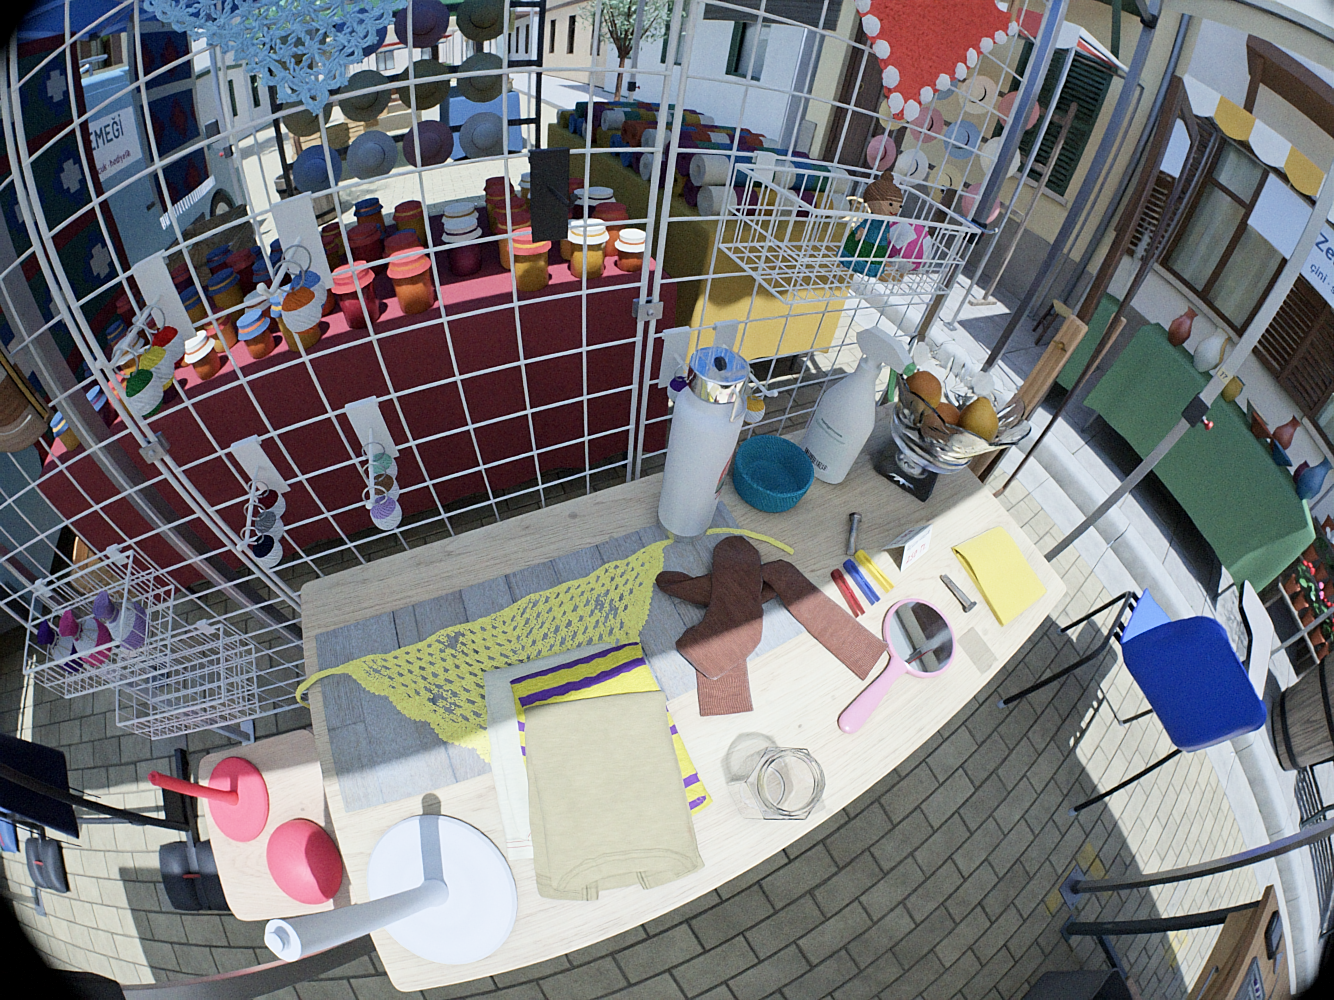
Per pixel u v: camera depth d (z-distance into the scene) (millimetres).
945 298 1356
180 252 1097
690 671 493
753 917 800
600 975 664
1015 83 2534
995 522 711
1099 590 1571
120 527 607
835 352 2370
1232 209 1478
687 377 433
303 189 1914
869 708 477
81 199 448
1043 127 1560
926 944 730
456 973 242
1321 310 952
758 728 462
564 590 533
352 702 396
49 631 198
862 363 575
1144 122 1744
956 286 3196
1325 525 1105
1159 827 845
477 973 248
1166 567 1565
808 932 777
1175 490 1618
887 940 749
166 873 393
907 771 1072
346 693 400
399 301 832
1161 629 740
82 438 237
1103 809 946
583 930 301
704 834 381
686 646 482
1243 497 1237
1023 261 3243
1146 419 1723
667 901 332
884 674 507
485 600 508
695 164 1318
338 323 816
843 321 2624
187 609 961
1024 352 2670
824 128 4665
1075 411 2309
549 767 374
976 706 1211
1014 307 3247
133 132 877
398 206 972
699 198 1389
